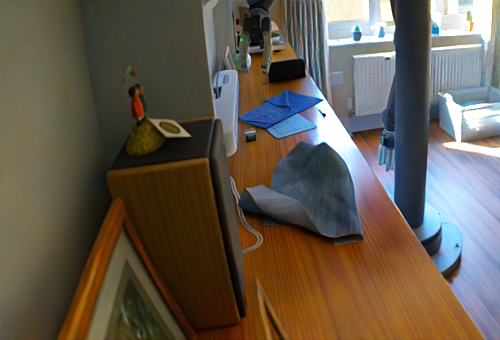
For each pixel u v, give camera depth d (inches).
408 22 55.83
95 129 19.65
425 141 62.09
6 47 10.68
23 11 11.91
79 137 17.25
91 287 10.38
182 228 16.84
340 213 27.92
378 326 19.30
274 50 83.37
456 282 61.07
